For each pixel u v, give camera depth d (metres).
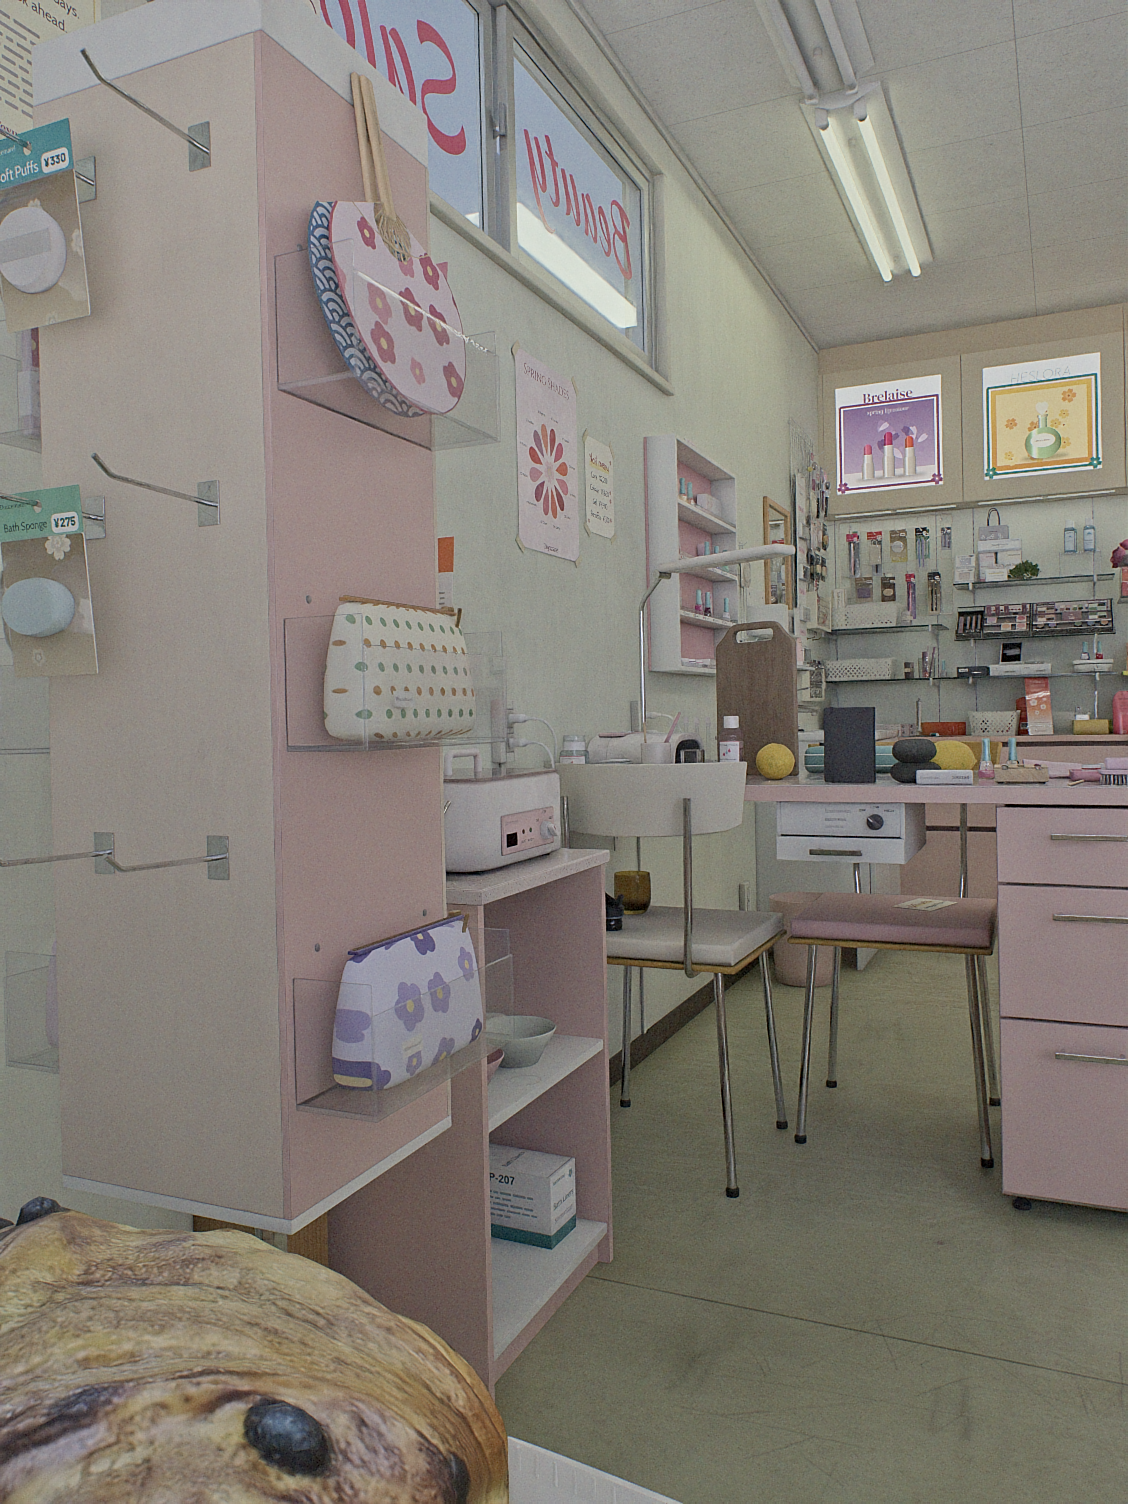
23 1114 1.156
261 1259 0.286
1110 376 4.487
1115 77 2.876
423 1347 0.268
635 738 2.333
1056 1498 1.224
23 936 1.160
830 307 4.472
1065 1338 1.533
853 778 2.058
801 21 2.539
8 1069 1.141
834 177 3.354
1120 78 2.881
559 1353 1.524
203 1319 0.252
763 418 4.067
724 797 2.024
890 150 3.186
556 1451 1.321
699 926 2.195
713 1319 1.601
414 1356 0.264
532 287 2.279
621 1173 2.118
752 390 3.928
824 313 4.538
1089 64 2.815
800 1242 1.827
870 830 1.988
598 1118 1.773
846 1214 1.925
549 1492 0.208
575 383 2.491
